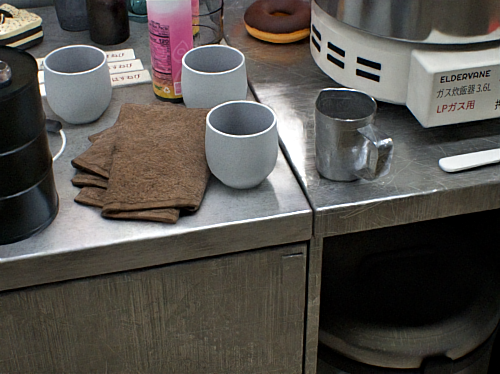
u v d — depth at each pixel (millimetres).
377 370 1295
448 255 1412
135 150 996
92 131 1094
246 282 1000
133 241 926
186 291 986
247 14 1287
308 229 974
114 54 1245
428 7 1005
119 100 1154
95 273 937
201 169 992
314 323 1080
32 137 879
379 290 1347
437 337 1285
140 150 996
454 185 997
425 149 1056
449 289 1349
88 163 1008
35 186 907
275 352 1074
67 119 1100
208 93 1065
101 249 921
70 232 935
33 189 906
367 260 1344
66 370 1008
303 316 1053
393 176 1012
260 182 1002
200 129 1032
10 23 1243
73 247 915
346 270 1384
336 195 984
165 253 945
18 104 850
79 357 1002
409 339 1280
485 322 1318
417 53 1037
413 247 1360
